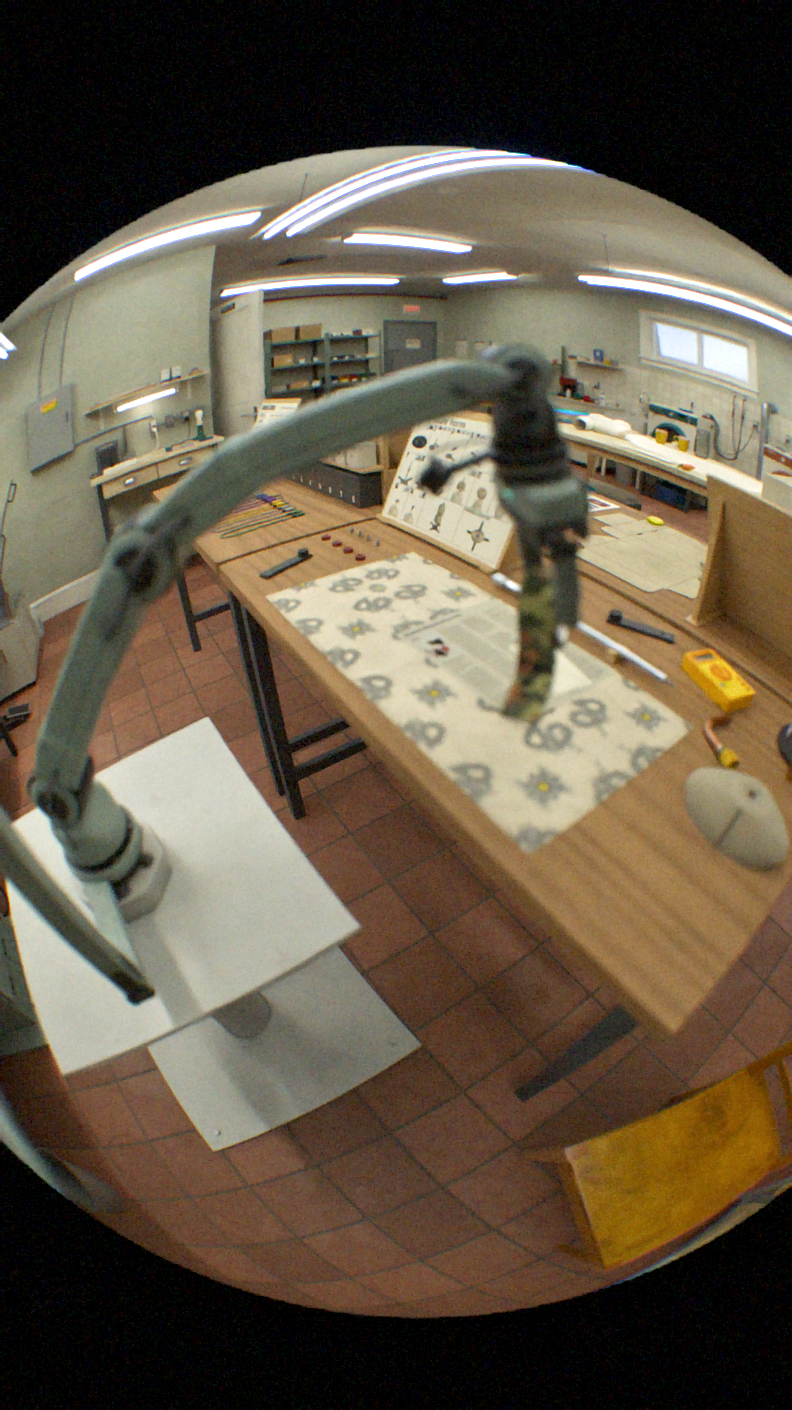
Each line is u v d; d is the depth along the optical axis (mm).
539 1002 1169
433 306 5938
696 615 879
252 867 709
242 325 2316
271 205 1120
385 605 905
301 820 1627
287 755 1454
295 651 808
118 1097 846
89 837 543
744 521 703
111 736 1923
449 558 1065
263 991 1175
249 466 327
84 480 2492
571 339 4771
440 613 883
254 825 767
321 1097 959
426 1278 479
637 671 764
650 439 2993
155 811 779
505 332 5499
